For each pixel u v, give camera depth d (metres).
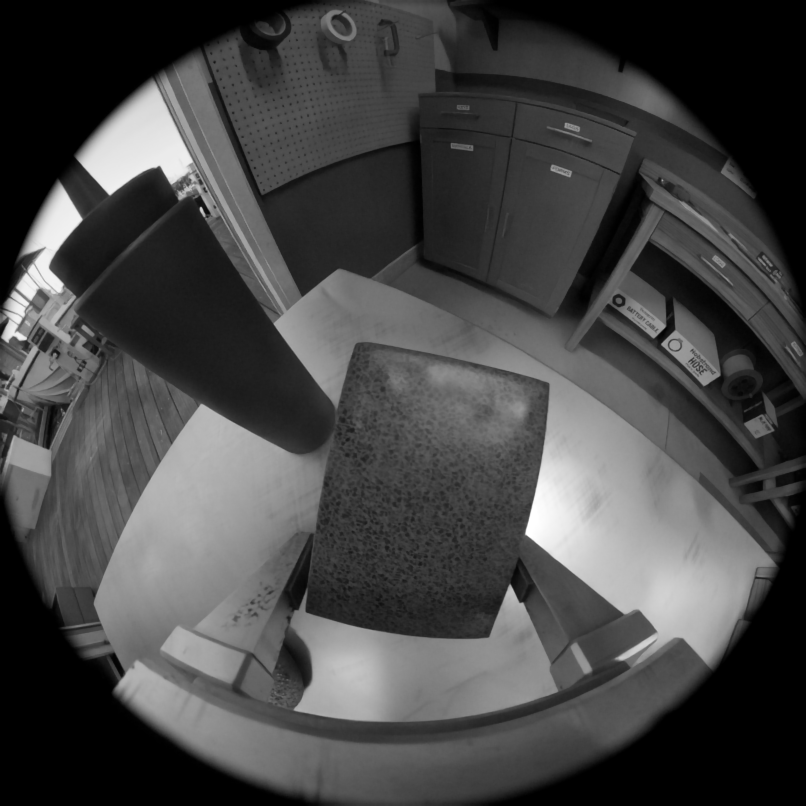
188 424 0.192
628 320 0.798
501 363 0.192
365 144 0.597
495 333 1.116
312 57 0.226
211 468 0.171
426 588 0.065
